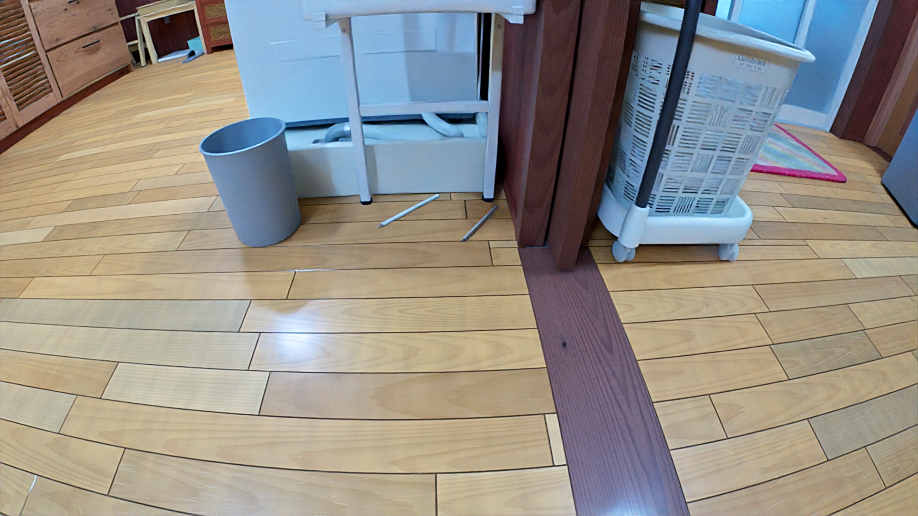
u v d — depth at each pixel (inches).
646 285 27.11
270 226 29.84
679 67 18.64
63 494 15.00
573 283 27.40
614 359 22.52
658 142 21.87
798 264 28.61
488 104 29.31
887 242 31.30
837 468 15.45
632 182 27.24
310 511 16.29
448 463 18.25
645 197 24.45
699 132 22.51
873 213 35.99
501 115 36.61
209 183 39.40
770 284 26.84
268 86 35.87
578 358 22.70
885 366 19.84
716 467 16.93
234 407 20.24
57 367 21.22
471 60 35.16
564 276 27.94
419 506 16.65
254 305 26.09
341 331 24.48
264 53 33.59
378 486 17.35
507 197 34.66
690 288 26.77
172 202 36.86
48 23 64.36
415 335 24.24
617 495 16.54
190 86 73.82
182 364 22.22
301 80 35.75
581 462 17.97
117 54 92.36
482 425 19.76
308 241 31.28
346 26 24.70
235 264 29.32
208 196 37.37
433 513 16.40
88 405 19.38
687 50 17.88
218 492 16.57
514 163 31.73
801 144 49.78
